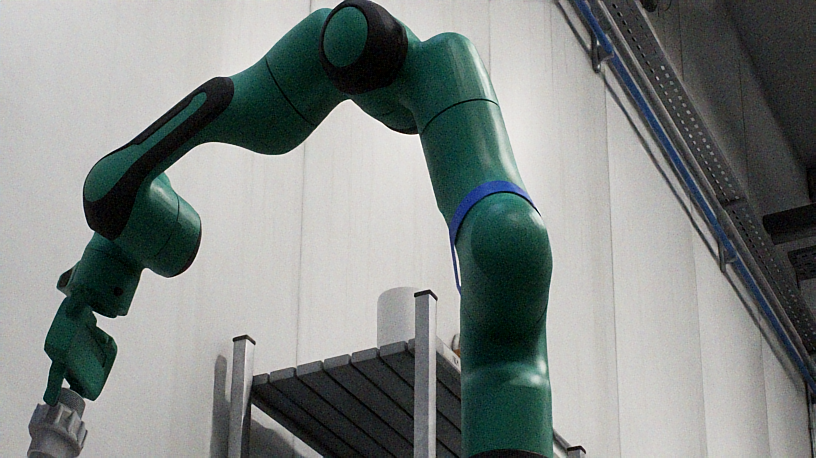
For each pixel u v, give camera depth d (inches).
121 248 89.04
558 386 213.77
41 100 120.40
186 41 140.93
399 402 139.40
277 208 151.09
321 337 154.93
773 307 333.00
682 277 280.73
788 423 340.24
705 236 300.62
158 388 128.31
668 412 259.21
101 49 128.73
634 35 266.48
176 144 84.28
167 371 129.87
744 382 310.09
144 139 85.19
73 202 121.98
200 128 84.17
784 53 367.09
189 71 140.57
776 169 372.96
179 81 138.78
